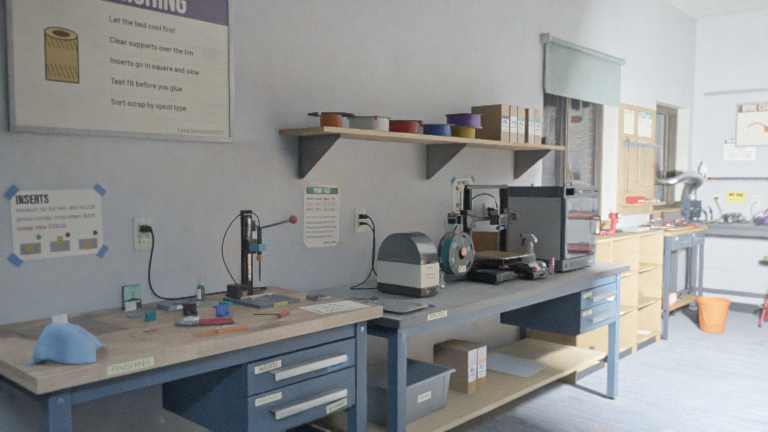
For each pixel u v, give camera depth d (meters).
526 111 3.773
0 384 2.011
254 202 2.684
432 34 3.491
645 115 5.698
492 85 3.938
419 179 3.467
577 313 3.496
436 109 3.546
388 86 3.253
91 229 2.193
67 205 2.132
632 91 5.502
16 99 2.001
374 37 3.163
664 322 5.325
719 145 6.534
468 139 3.292
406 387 2.676
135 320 2.065
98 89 2.184
